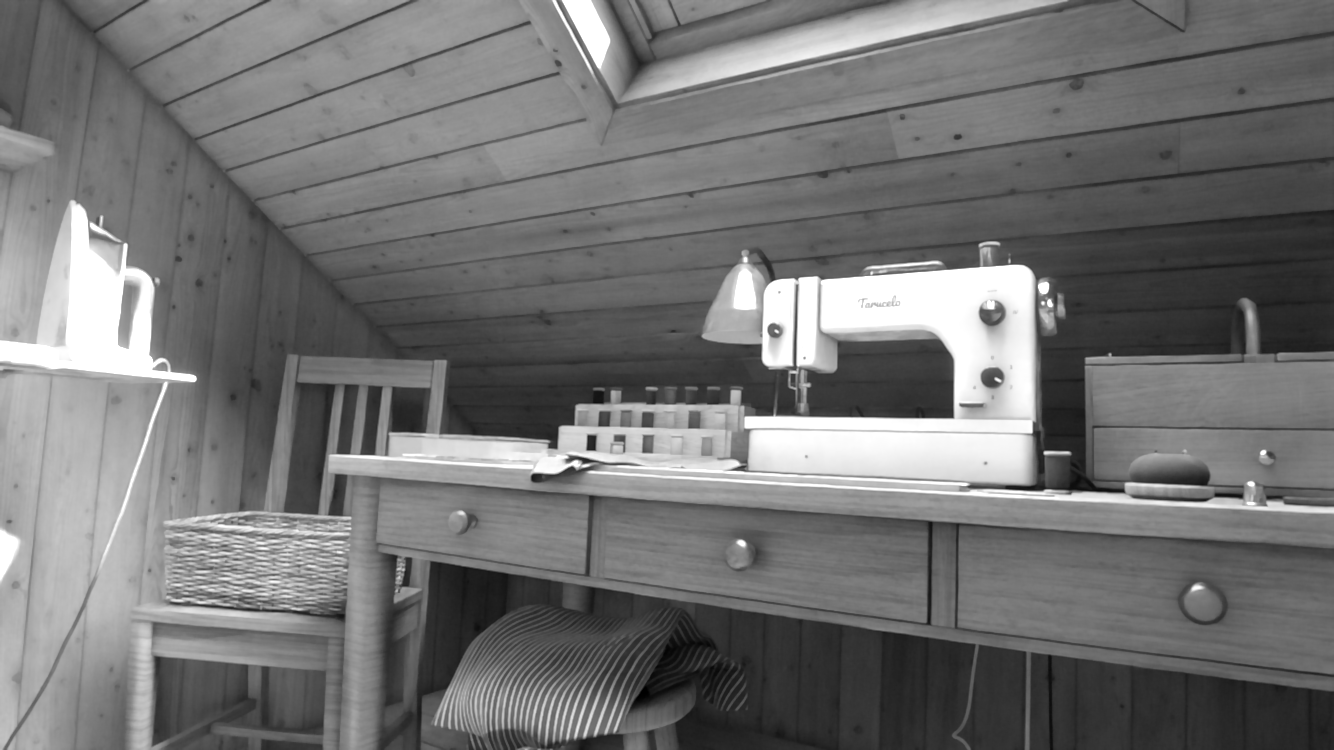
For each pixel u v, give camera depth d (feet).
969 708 5.611
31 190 4.894
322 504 5.669
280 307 6.445
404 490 3.722
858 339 3.588
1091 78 3.342
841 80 3.711
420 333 7.089
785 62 3.778
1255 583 1.992
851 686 6.670
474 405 7.942
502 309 6.329
